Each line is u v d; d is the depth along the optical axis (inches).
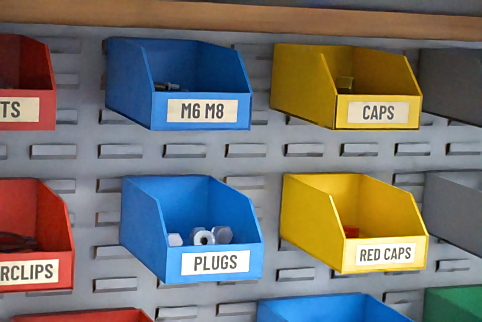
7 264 39.28
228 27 48.67
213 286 50.01
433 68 50.77
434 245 54.49
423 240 46.27
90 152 46.62
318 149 50.72
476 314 55.66
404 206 47.88
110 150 46.73
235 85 43.28
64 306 47.33
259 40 48.84
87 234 47.19
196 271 42.31
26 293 47.07
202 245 42.25
